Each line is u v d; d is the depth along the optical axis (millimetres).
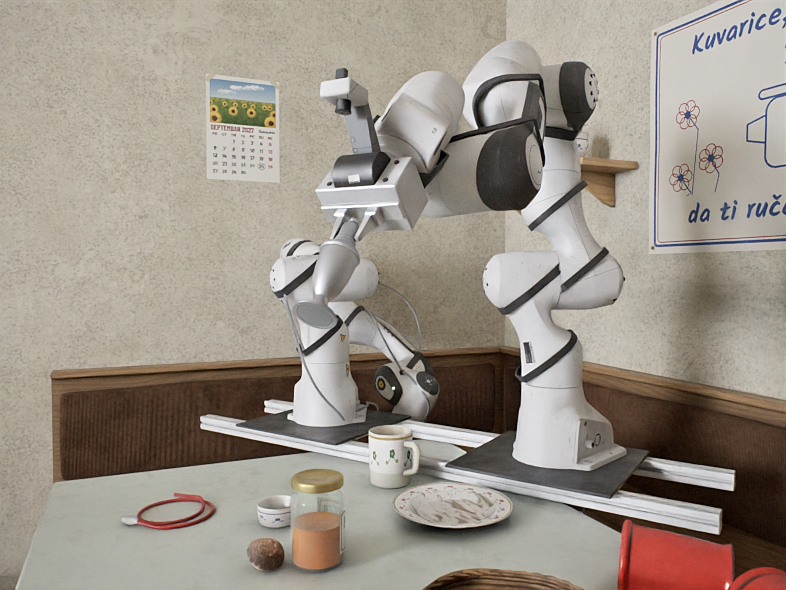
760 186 1301
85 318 1676
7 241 1600
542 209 1128
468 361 2120
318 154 1917
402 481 1113
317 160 1916
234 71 1811
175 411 1713
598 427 1162
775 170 1269
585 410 1145
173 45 1743
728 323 1382
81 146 1660
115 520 970
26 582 776
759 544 1299
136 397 1676
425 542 891
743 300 1348
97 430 1641
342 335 1436
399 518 978
